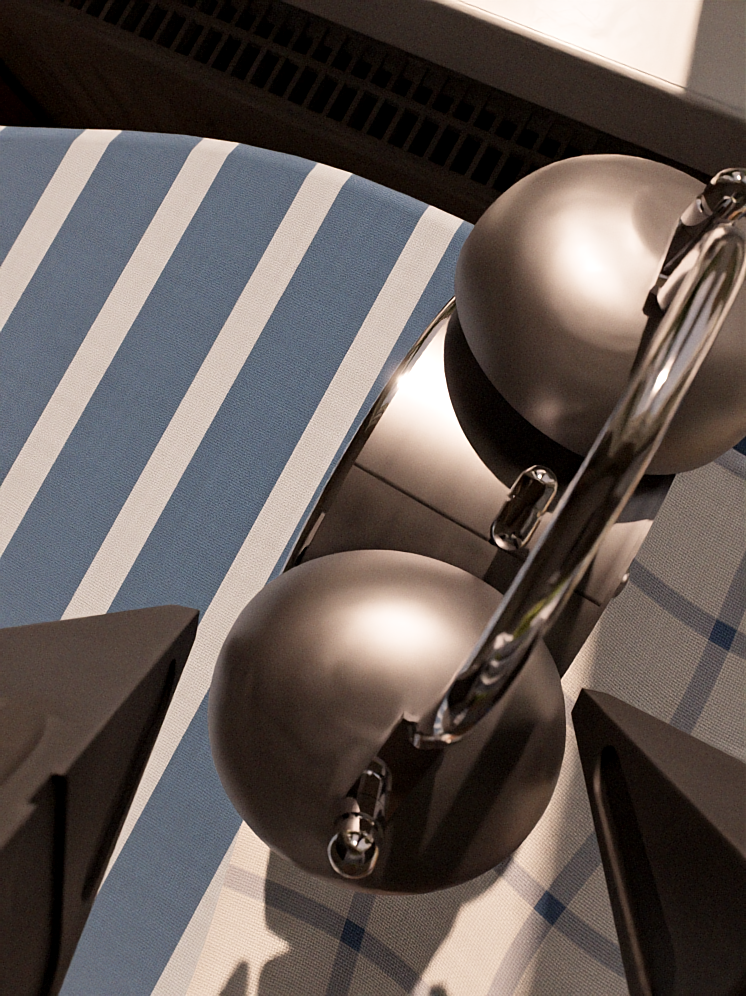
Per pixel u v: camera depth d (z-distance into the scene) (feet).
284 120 1.462
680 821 0.242
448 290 0.813
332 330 0.823
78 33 1.556
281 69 1.457
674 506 0.752
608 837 0.292
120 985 0.760
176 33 1.521
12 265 0.881
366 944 0.735
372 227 0.833
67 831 0.188
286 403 0.818
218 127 1.652
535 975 0.713
